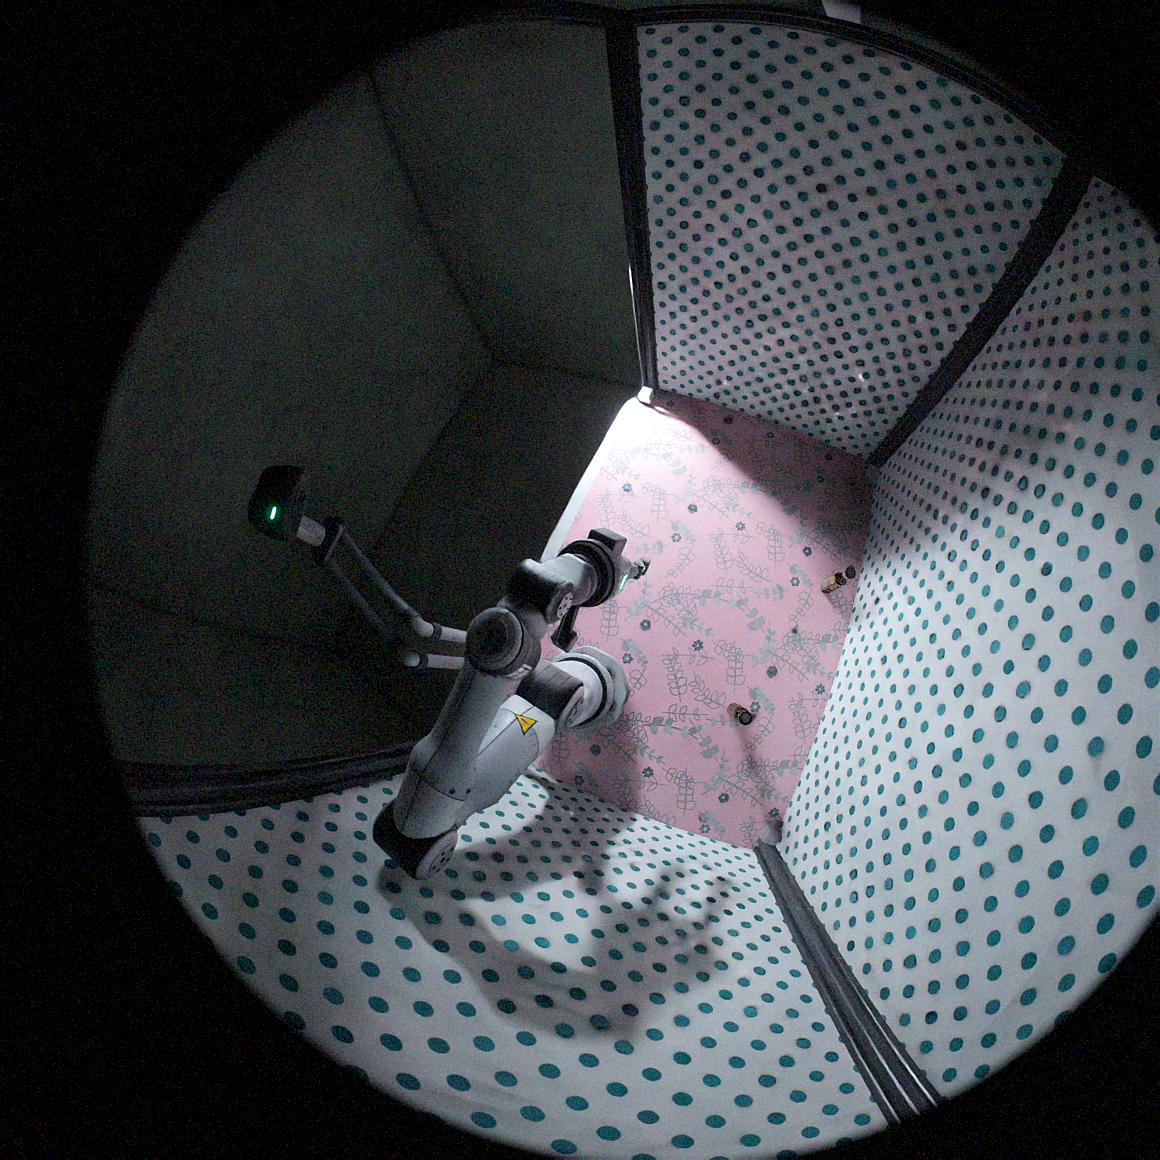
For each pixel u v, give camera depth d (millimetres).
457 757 200
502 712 323
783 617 629
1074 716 121
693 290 494
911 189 185
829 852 343
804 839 419
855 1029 83
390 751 310
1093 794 75
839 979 153
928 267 279
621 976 162
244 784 92
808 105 129
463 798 201
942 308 323
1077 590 151
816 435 729
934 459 451
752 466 718
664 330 606
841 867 301
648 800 541
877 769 348
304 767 175
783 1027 109
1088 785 82
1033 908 64
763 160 233
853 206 252
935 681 314
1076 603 150
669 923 258
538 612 244
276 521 209
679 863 402
